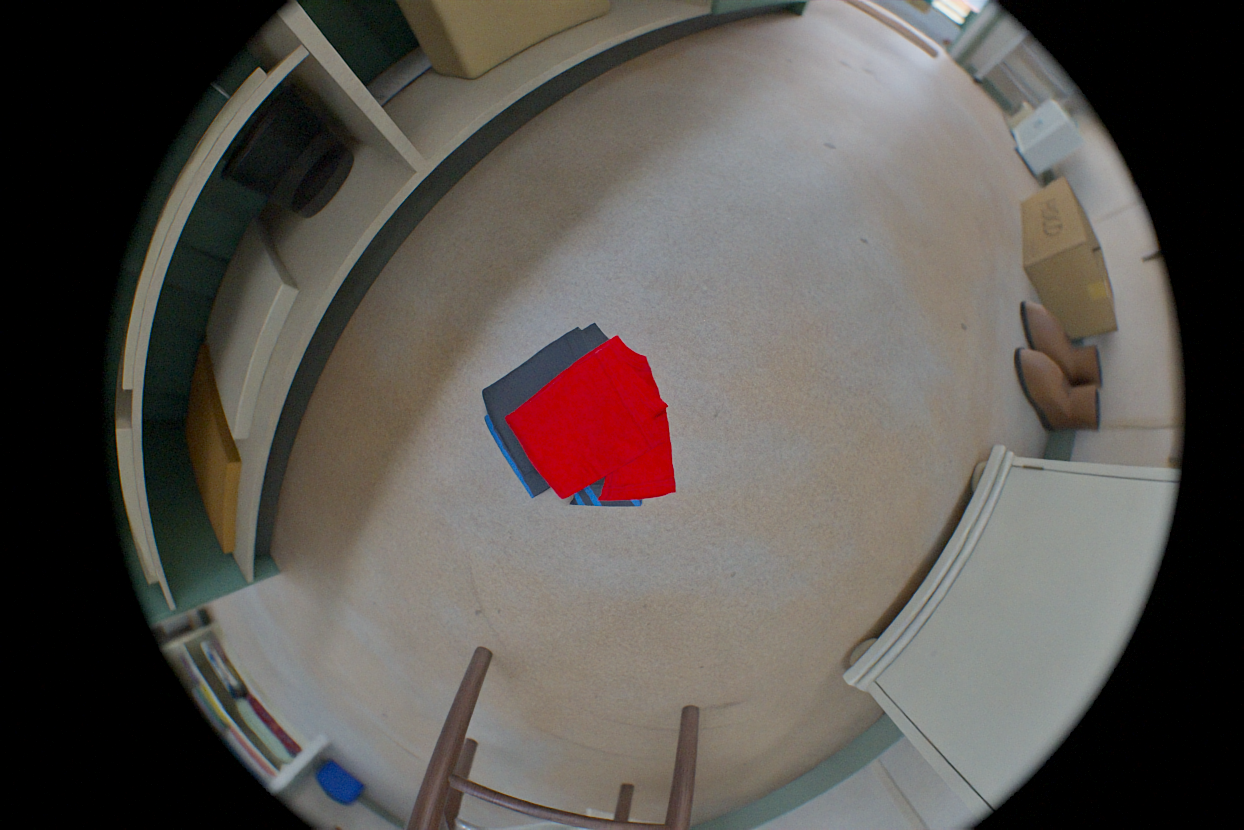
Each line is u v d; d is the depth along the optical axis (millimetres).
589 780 341
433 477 365
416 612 357
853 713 347
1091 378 217
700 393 369
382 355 371
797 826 194
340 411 367
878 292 375
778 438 367
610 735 349
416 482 364
